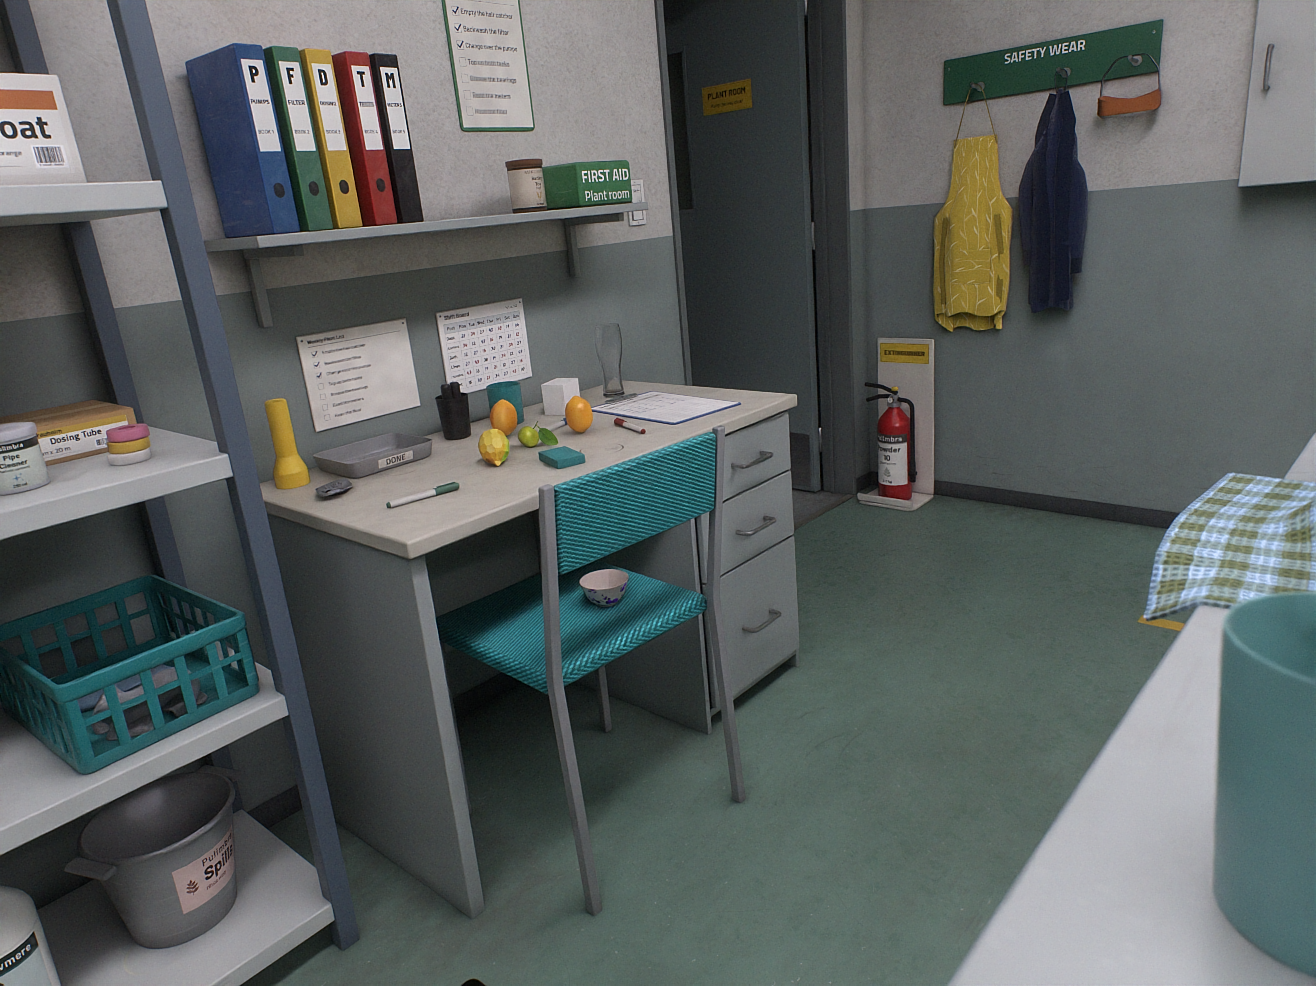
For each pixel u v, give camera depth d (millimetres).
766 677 2354
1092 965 382
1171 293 2867
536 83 2225
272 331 1817
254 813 1917
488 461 1790
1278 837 444
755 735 2108
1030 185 2953
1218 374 2844
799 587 2866
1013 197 3095
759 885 1656
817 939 1528
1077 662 2295
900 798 1852
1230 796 474
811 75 3288
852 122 3311
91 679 1272
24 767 1326
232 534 1810
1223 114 2660
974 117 3108
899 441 3431
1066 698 2146
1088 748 1958
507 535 2287
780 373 3683
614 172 2178
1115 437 3092
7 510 1148
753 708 2219
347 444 1970
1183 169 2758
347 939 1601
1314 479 900
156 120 1212
